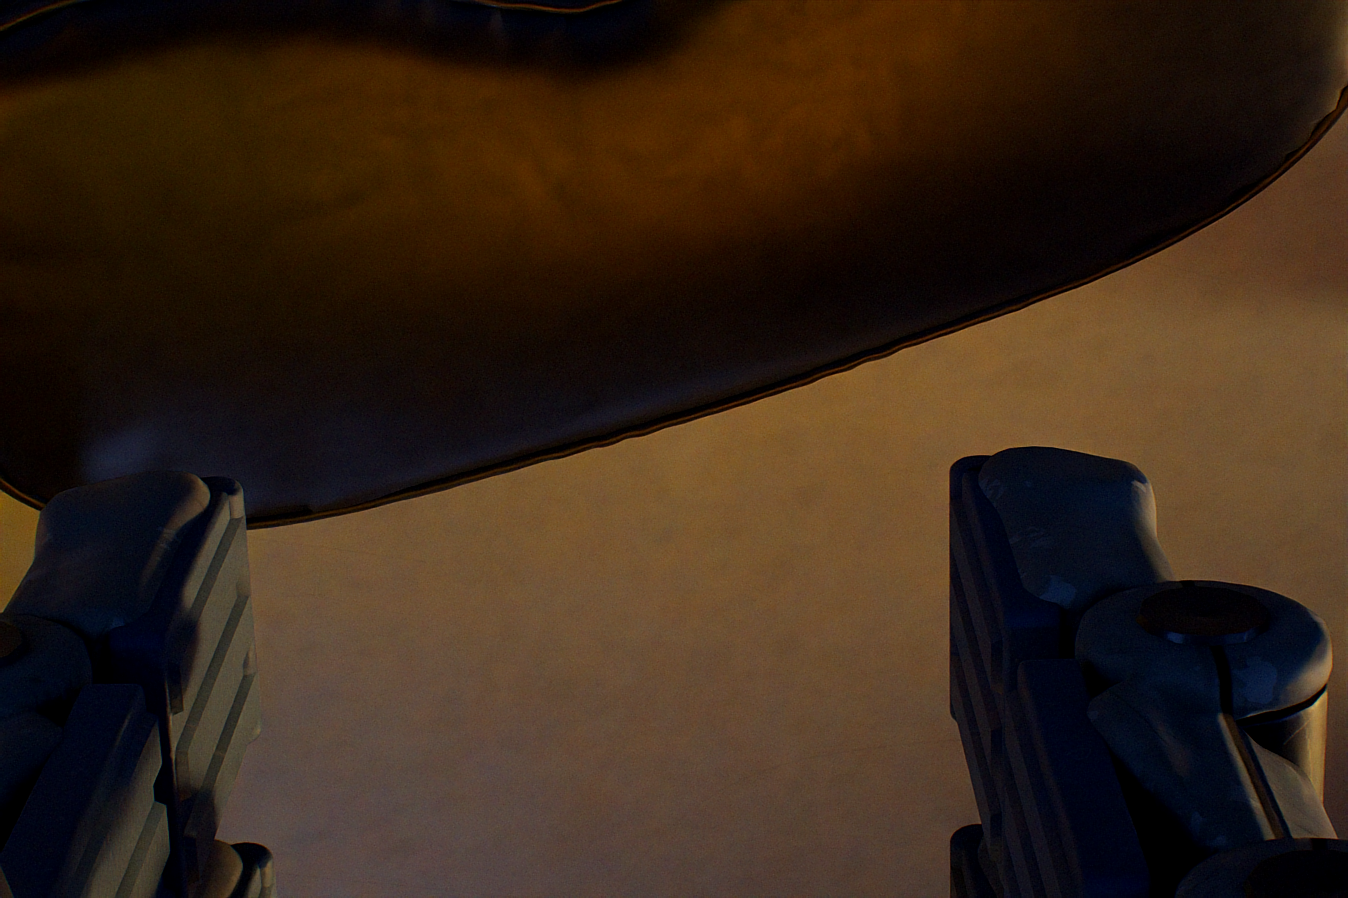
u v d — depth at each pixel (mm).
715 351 452
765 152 428
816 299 449
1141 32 428
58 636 191
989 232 448
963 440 493
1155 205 453
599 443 465
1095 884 160
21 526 464
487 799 526
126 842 178
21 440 438
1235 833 166
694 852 547
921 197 439
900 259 447
